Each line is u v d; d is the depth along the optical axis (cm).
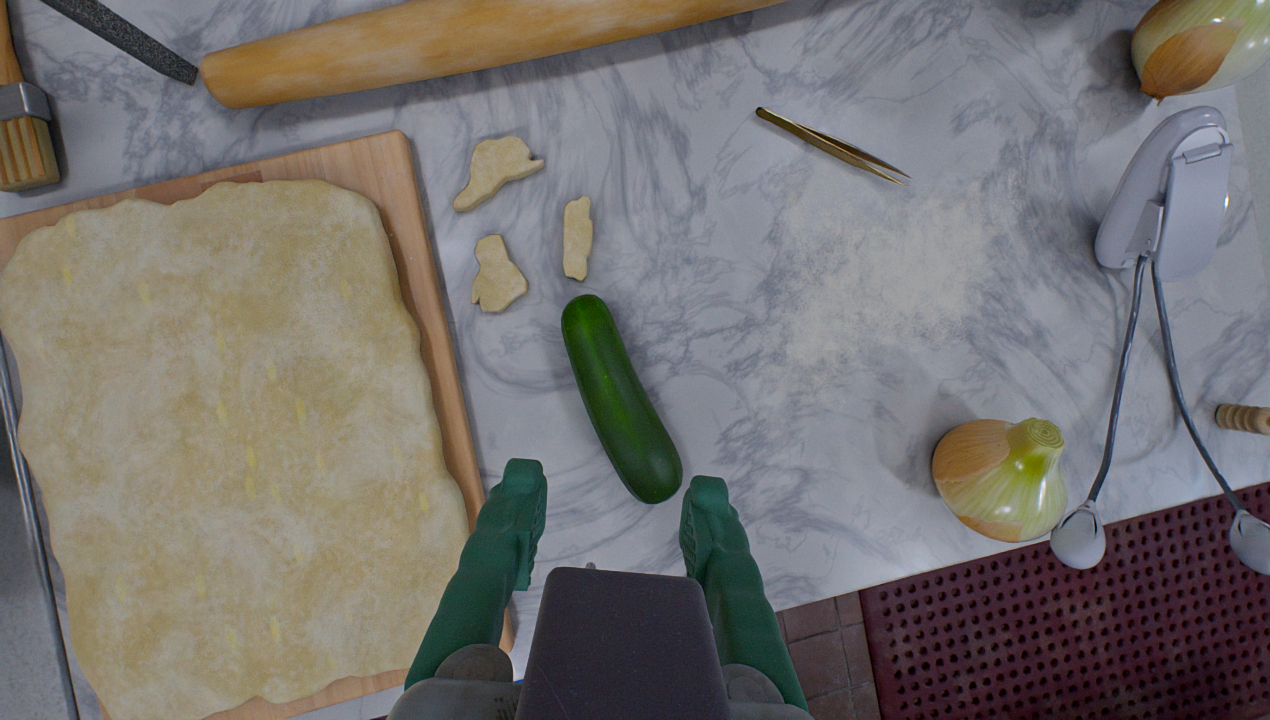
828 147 35.8
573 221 34.4
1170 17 33.5
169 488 30.3
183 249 30.1
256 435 30.6
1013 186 37.6
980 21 37.3
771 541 36.6
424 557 31.2
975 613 130.8
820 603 129.5
